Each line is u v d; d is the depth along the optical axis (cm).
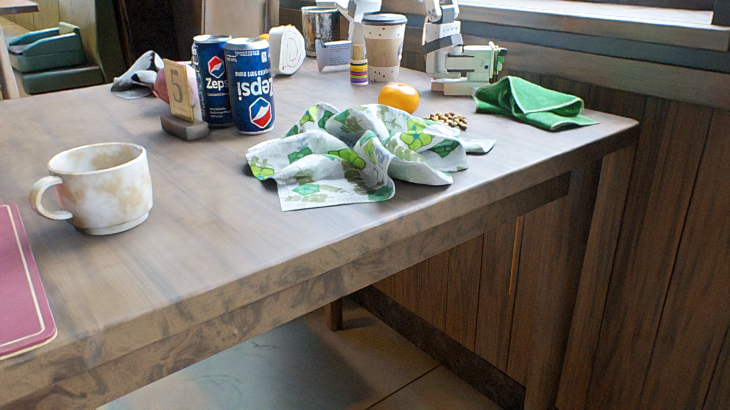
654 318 95.6
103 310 41.8
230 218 55.2
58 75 262.8
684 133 83.4
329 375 143.8
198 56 77.5
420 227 58.0
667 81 82.8
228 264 47.4
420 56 121.6
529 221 110.9
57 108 93.1
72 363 39.5
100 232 52.3
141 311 41.8
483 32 107.1
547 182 79.7
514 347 124.1
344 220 54.4
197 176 65.2
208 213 56.3
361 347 153.4
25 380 37.9
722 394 90.1
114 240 51.6
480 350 133.3
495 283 123.1
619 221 95.7
